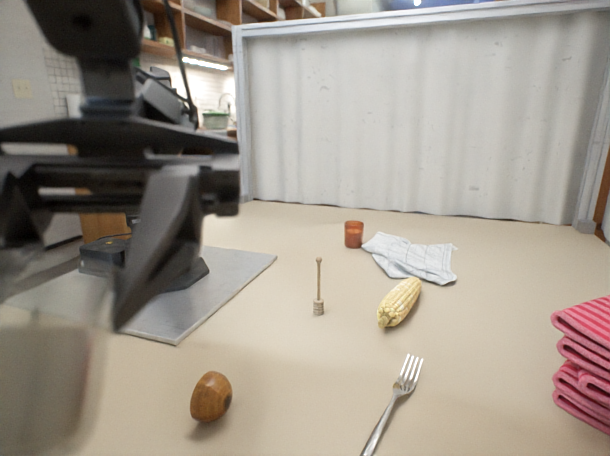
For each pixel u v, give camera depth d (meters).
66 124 0.210
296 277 0.849
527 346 0.598
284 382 0.518
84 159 0.210
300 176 1.524
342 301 0.740
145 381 0.521
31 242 0.208
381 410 0.469
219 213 0.234
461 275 0.858
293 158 1.525
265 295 0.766
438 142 1.309
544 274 0.863
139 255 0.165
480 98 1.249
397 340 0.613
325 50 1.375
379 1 7.757
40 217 0.209
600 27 1.088
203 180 0.222
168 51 3.367
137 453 0.412
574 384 0.452
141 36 0.207
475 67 1.230
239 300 0.745
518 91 1.203
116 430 0.441
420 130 1.338
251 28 1.376
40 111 2.582
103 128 0.214
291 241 1.088
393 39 1.274
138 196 0.228
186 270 0.829
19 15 2.406
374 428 0.434
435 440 0.427
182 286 0.765
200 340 0.615
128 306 0.158
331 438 0.429
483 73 1.226
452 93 1.253
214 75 4.524
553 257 0.965
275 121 1.514
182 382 0.519
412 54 1.266
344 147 1.425
